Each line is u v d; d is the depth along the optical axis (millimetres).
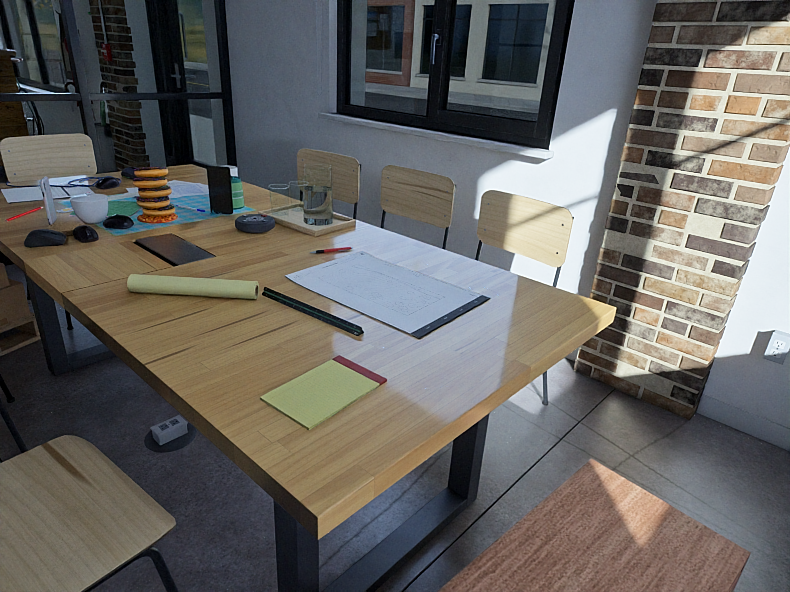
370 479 792
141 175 1775
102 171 3496
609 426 2152
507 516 1701
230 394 963
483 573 1050
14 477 1140
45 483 1128
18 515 1052
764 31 1718
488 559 1079
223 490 1736
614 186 2259
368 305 1322
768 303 1997
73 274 1404
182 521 1617
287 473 793
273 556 1523
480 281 1513
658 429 2153
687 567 1091
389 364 1084
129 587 1418
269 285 1408
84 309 1230
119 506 1083
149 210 1828
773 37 1707
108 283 1365
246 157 4067
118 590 1409
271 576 1466
